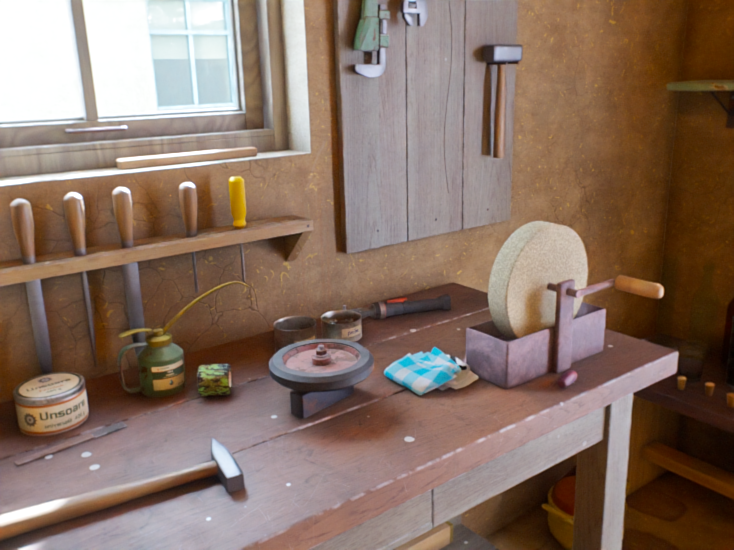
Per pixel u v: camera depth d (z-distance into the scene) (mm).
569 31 1932
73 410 1119
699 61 2235
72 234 1203
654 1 2128
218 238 1340
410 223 1699
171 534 861
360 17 1497
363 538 1033
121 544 846
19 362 1247
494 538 2161
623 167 2211
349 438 1069
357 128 1550
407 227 1699
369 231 1629
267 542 851
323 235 1579
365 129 1563
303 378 1086
